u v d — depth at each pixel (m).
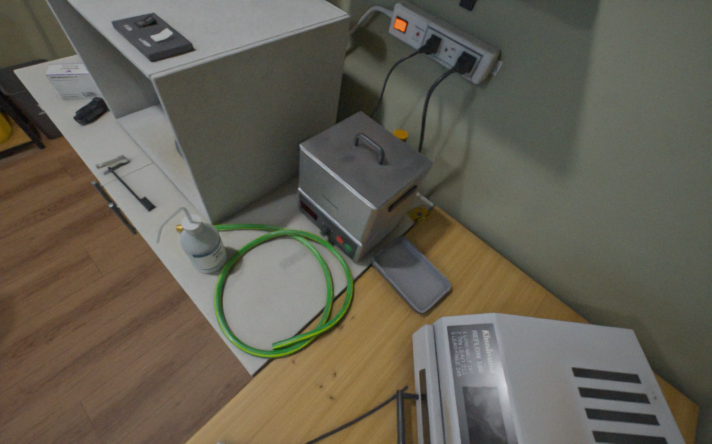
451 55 0.522
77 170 1.739
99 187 0.779
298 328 0.554
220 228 0.634
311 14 0.516
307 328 0.556
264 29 0.466
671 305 0.528
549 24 0.436
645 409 0.394
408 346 0.563
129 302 1.382
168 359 1.278
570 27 0.422
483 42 0.500
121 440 1.113
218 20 0.462
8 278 1.367
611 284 0.581
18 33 1.650
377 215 0.498
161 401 1.195
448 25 0.519
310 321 0.571
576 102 0.464
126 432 1.128
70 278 1.404
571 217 0.564
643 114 0.419
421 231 0.716
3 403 1.125
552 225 0.599
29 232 1.498
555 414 0.375
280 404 0.485
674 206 0.450
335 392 0.505
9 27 1.613
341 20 0.526
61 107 0.777
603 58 0.416
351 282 0.606
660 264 0.505
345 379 0.518
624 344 0.441
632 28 0.382
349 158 0.530
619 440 0.368
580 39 0.421
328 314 0.565
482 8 0.482
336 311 0.581
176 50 0.392
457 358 0.432
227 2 0.498
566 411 0.379
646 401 0.399
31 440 1.080
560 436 0.362
